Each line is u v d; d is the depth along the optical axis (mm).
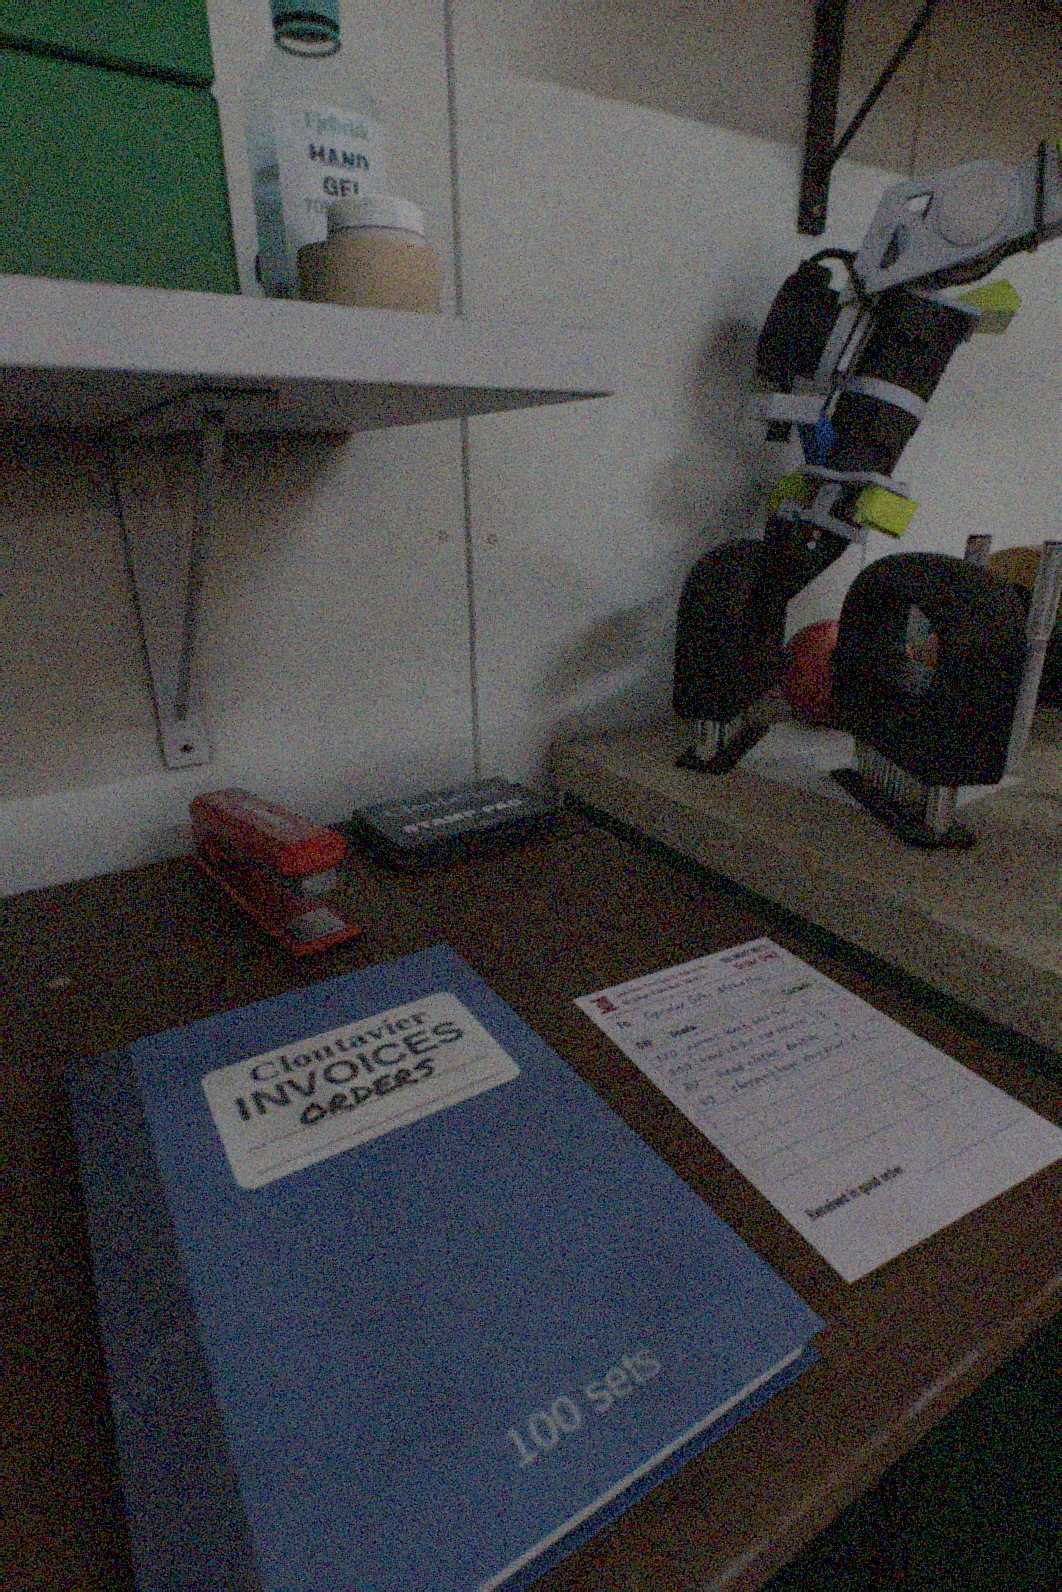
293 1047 301
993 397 772
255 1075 287
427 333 243
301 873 364
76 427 403
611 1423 180
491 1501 167
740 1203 249
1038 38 669
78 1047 322
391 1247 222
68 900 435
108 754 462
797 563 563
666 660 657
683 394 592
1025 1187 253
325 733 526
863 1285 223
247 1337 199
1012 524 848
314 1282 213
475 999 328
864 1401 195
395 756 556
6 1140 277
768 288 603
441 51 446
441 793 528
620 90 503
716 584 507
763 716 676
